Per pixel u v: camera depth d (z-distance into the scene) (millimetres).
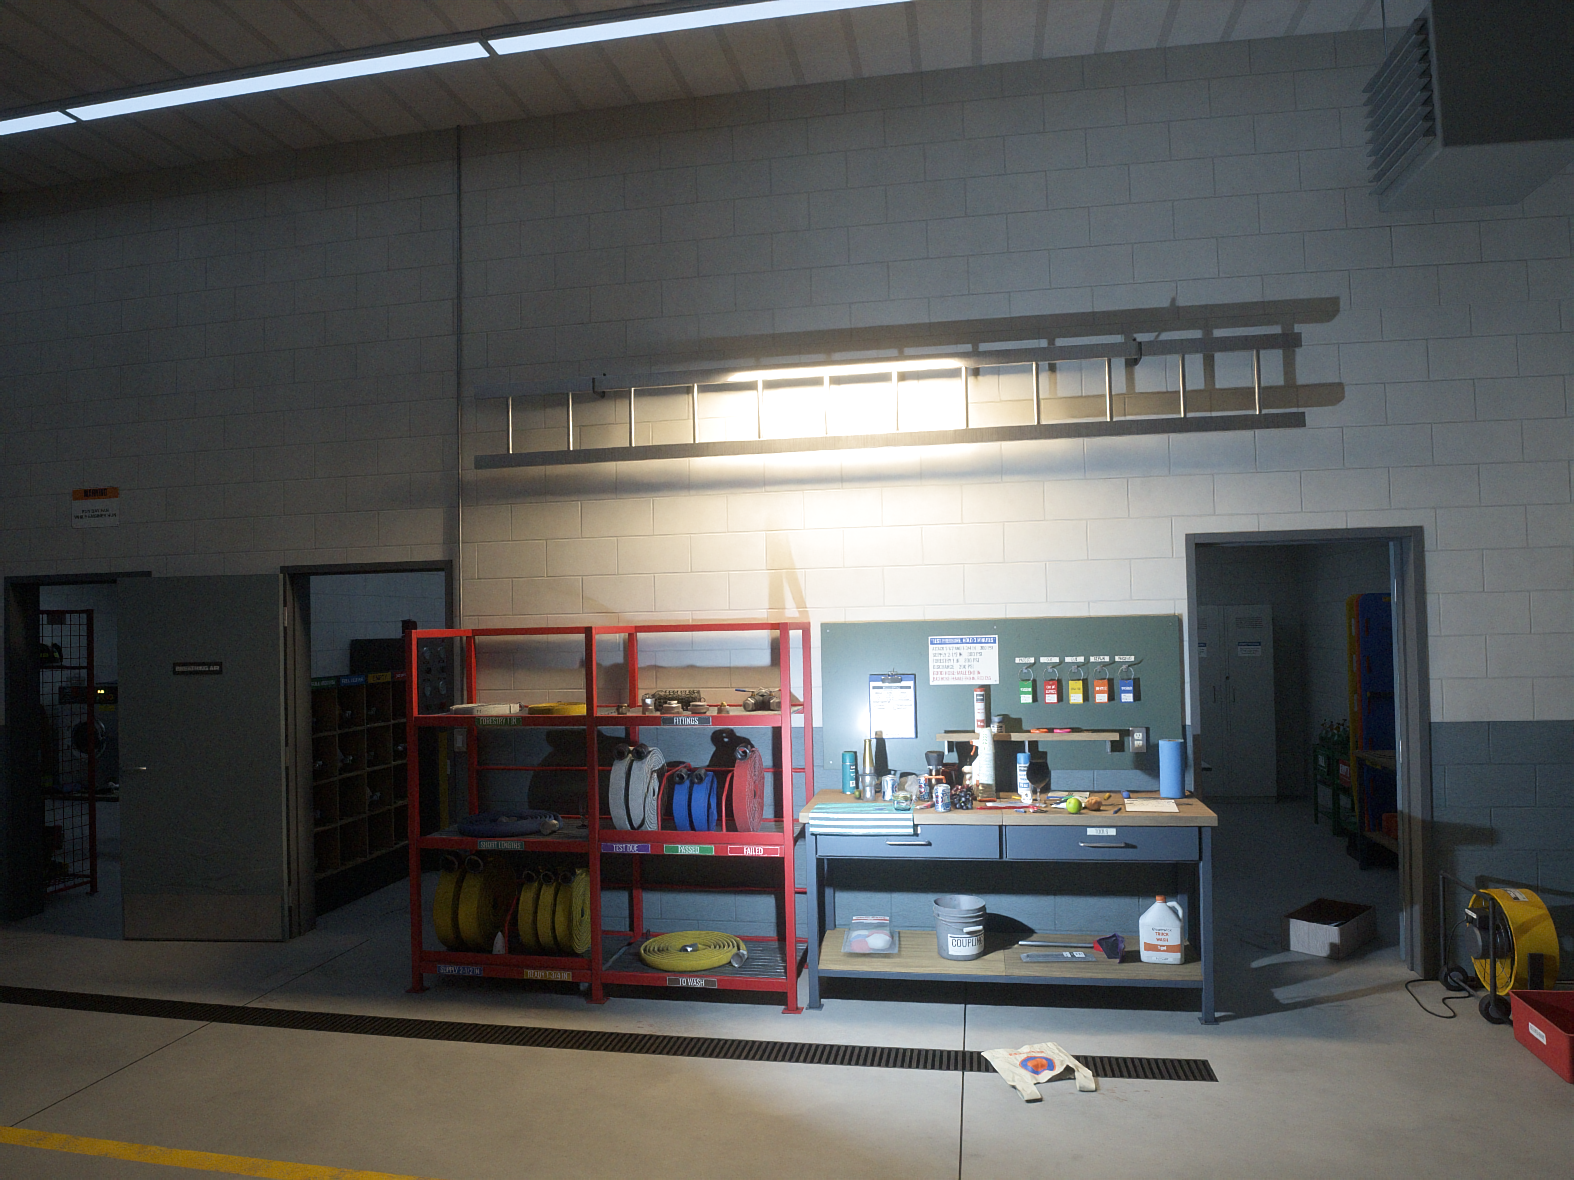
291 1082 3859
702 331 5363
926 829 4481
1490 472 4665
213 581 5710
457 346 5589
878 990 4776
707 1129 3472
